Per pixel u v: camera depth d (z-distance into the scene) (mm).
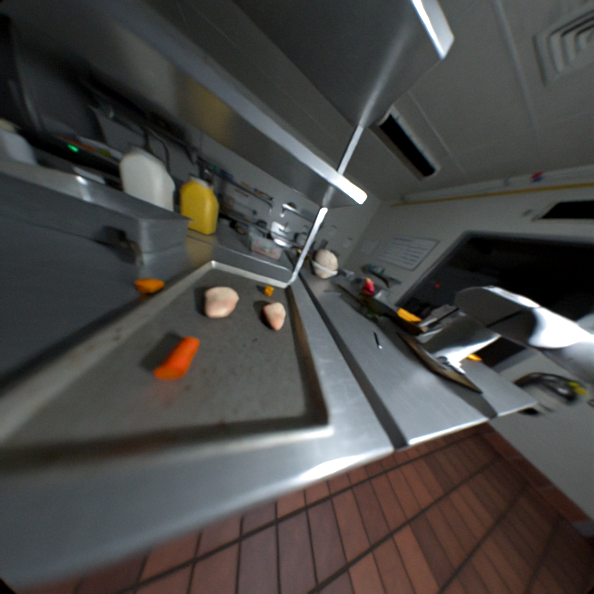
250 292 416
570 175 1328
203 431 144
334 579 530
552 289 4329
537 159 1419
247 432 155
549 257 2858
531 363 1342
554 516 1062
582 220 1284
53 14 251
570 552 901
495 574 700
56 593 361
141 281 252
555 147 1282
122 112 2038
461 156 1690
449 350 483
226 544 503
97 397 136
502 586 676
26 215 290
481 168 1727
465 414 342
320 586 509
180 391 162
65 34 297
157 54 232
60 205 291
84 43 298
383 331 590
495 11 834
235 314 307
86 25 243
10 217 290
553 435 1192
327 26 330
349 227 3690
